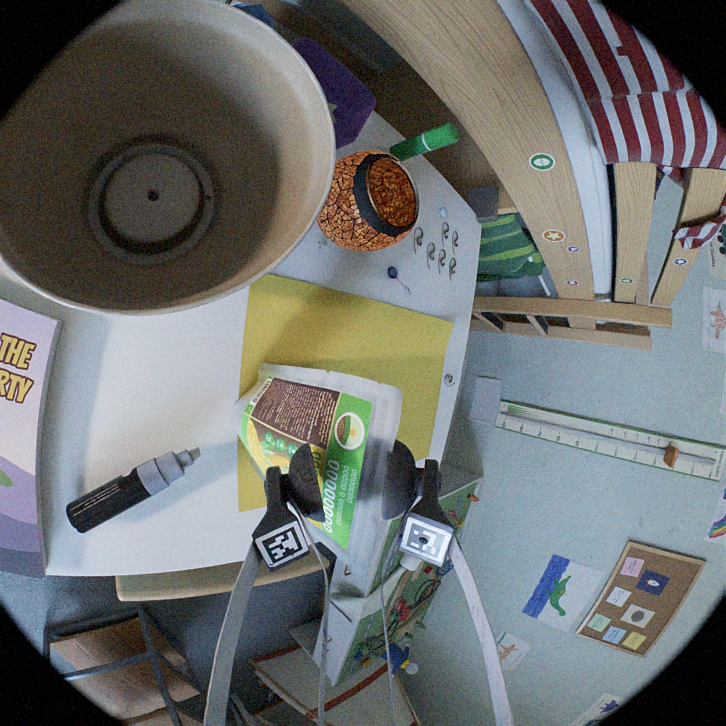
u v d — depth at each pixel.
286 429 0.165
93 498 0.125
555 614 0.891
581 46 0.102
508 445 1.331
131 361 0.155
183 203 0.148
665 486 0.716
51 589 0.419
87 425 0.135
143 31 0.052
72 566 0.116
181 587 0.206
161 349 0.169
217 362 0.199
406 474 0.117
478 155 0.486
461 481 1.264
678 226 0.257
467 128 0.282
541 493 1.151
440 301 0.387
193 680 0.623
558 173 0.300
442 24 0.142
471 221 0.429
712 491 0.533
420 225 0.337
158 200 0.136
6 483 0.081
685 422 0.703
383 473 0.123
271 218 0.146
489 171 0.466
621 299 0.608
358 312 0.286
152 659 0.457
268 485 0.113
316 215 0.119
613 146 0.185
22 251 0.054
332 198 0.195
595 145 0.246
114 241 0.130
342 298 0.270
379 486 0.123
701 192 0.169
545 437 1.188
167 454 0.167
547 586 0.980
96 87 0.064
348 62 0.805
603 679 0.531
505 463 1.323
